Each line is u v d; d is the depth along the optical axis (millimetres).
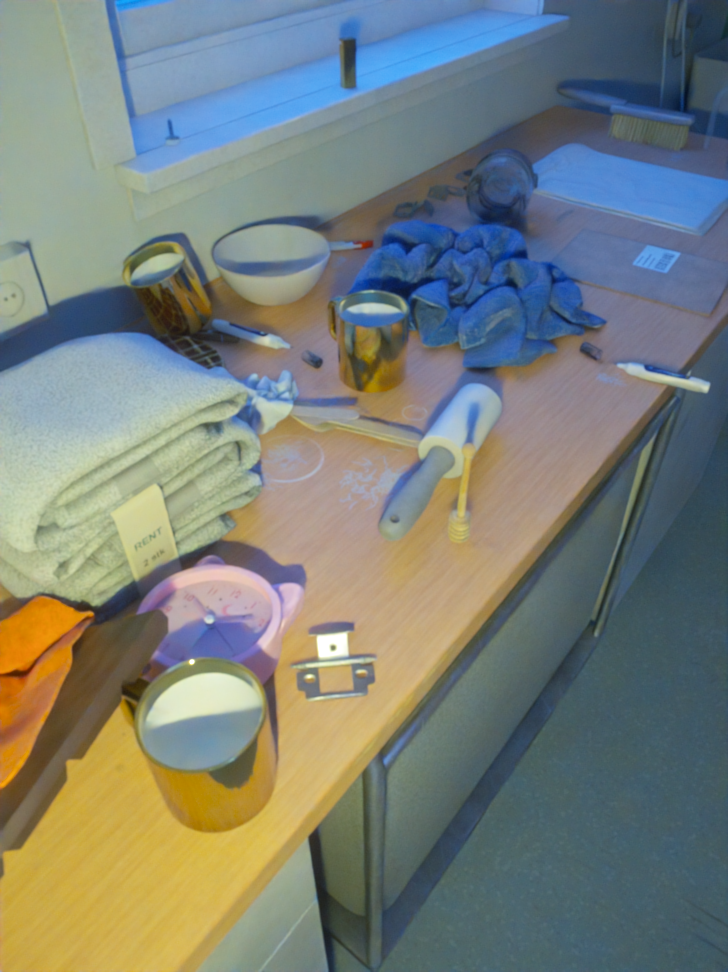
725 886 1306
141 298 887
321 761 534
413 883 1185
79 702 468
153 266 933
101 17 775
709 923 1262
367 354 822
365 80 1117
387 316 872
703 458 1807
